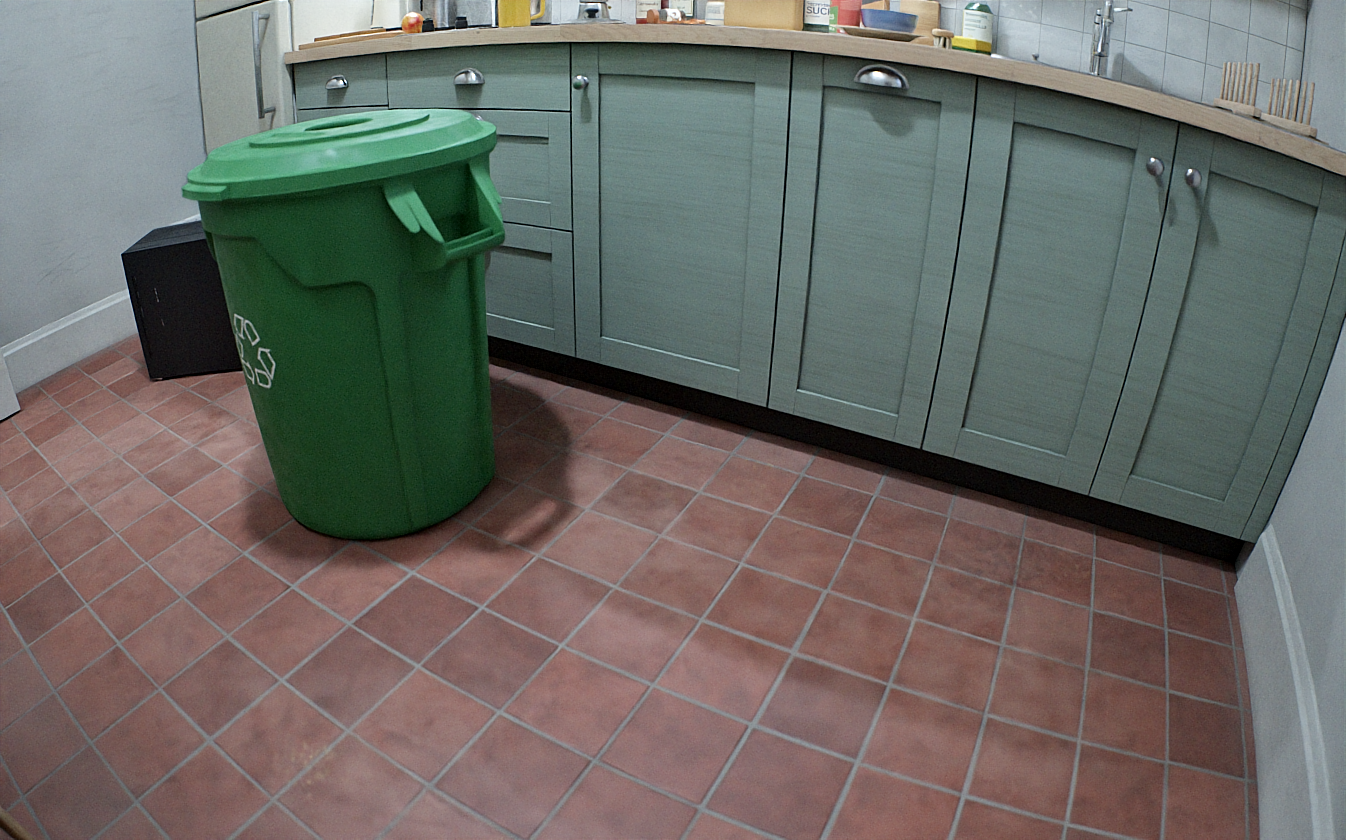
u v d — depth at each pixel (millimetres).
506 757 969
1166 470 1244
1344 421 884
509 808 894
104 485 1478
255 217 1020
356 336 1161
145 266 1788
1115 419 1260
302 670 1077
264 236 1035
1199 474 1207
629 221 1627
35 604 1105
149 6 1933
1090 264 1181
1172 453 1225
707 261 1577
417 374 1255
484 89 1646
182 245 1795
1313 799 621
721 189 1489
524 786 927
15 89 1593
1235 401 1117
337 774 911
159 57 2054
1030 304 1273
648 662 1142
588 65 1495
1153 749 911
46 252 1891
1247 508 1163
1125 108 1025
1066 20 1427
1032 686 1061
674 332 1695
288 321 1126
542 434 1740
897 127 1260
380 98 1813
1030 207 1198
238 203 1013
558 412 1832
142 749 882
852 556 1370
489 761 961
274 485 1524
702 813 897
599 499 1526
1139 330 1171
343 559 1328
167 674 1023
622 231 1647
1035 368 1317
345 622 1184
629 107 1504
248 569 1277
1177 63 1324
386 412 1249
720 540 1414
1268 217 959
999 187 1206
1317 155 836
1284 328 1012
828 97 1298
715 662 1144
